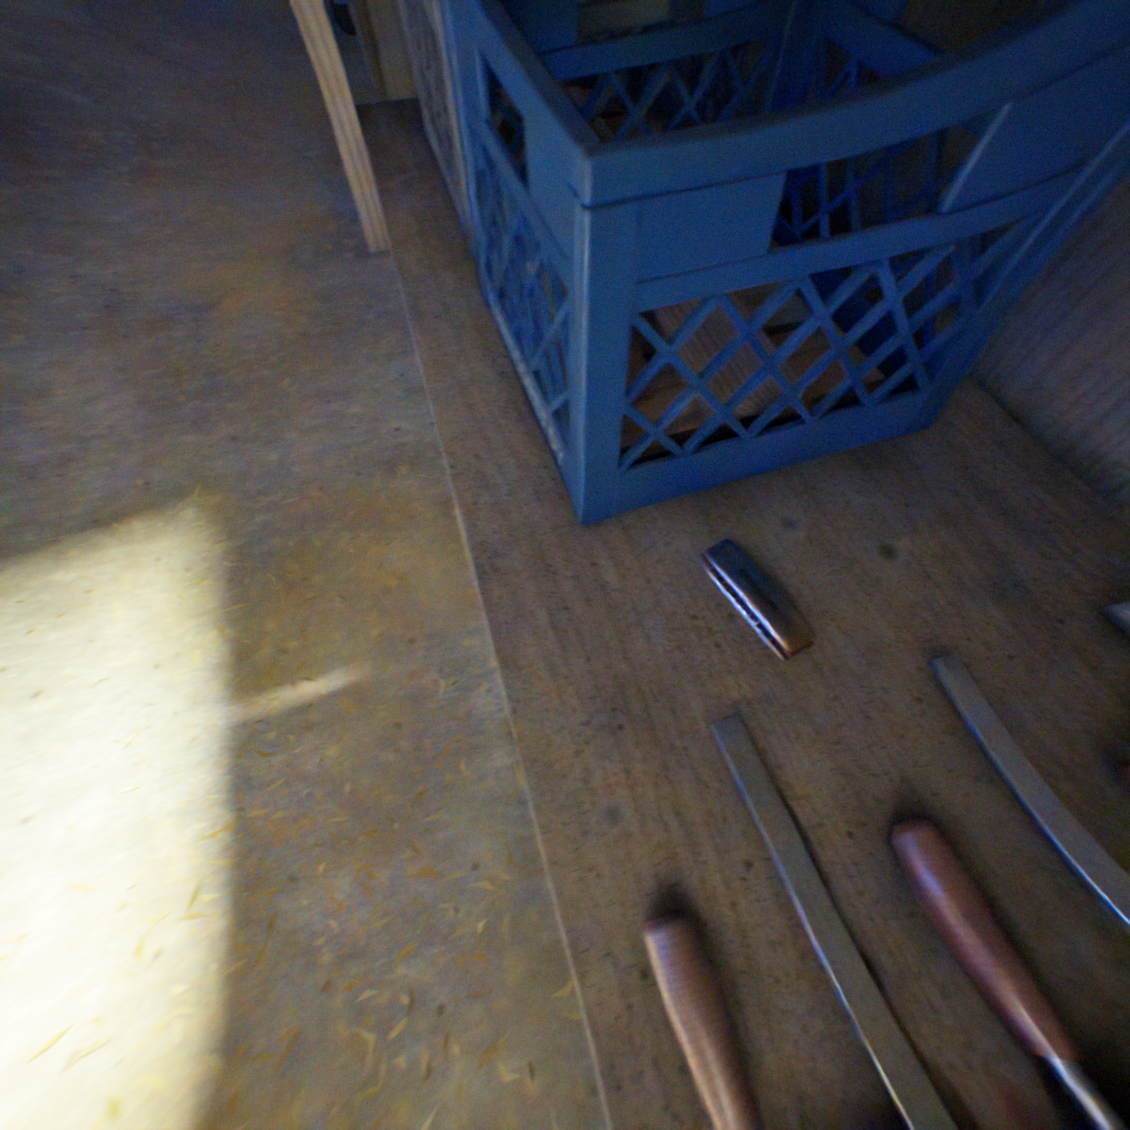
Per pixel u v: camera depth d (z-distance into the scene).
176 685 0.624
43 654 0.646
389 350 0.910
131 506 0.754
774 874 0.362
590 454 0.420
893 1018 0.317
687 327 0.361
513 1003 0.476
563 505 0.516
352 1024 0.471
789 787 0.389
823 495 0.518
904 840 0.349
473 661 0.633
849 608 0.458
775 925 0.348
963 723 0.409
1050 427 0.583
